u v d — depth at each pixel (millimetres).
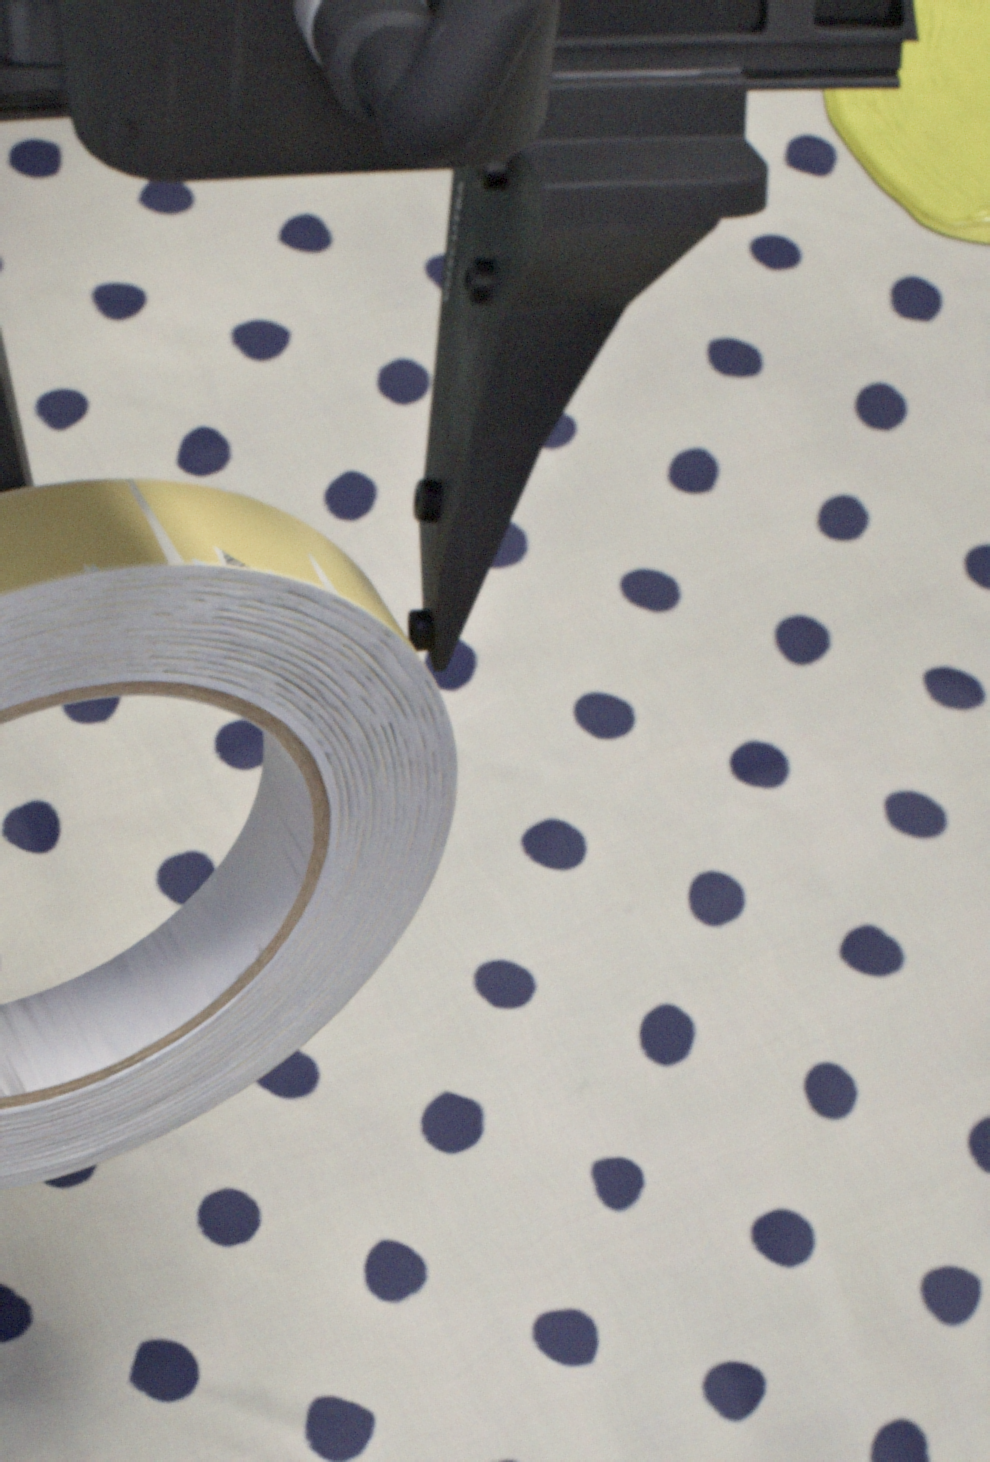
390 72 249
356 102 264
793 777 638
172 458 672
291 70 291
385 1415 585
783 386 678
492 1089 611
